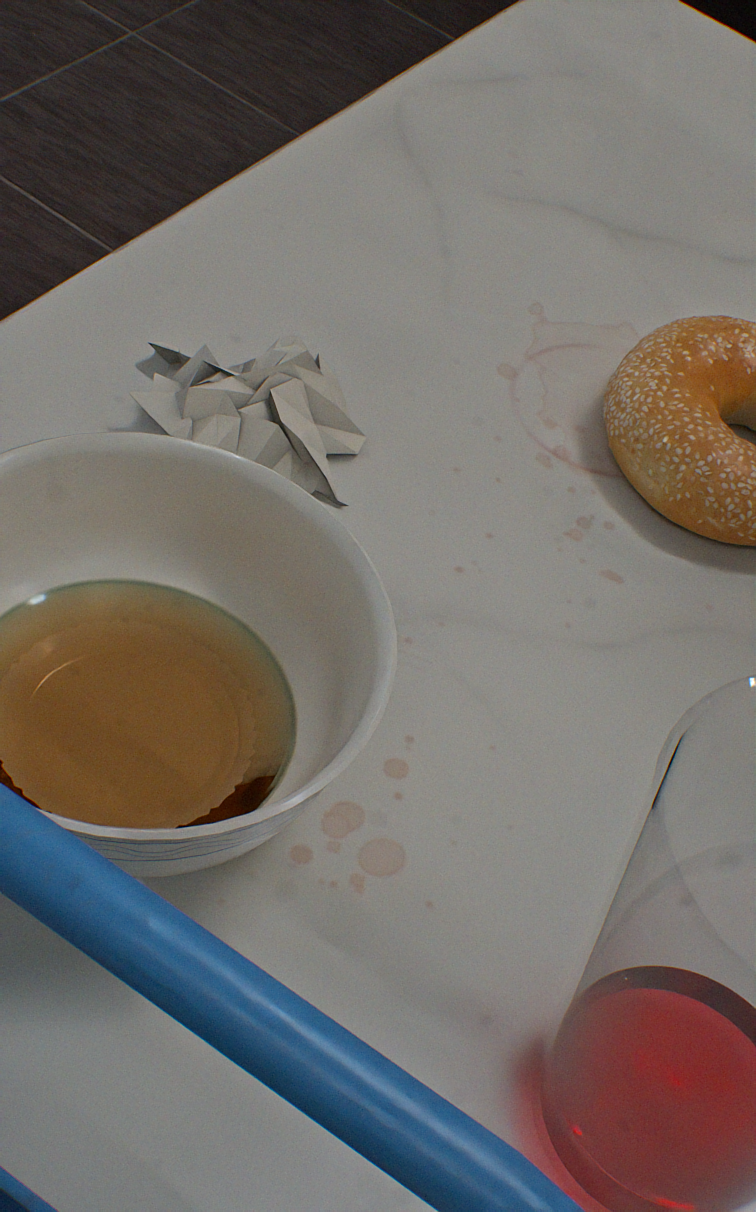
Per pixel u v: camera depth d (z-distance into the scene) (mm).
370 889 415
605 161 631
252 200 577
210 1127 370
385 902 414
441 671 462
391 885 417
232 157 1839
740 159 649
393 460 511
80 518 429
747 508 495
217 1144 368
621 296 582
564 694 465
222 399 483
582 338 564
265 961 397
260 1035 196
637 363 521
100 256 1696
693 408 507
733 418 538
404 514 497
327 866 417
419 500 502
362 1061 196
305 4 2058
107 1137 364
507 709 458
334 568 416
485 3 2137
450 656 466
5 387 500
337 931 406
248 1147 369
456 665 465
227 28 1994
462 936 412
